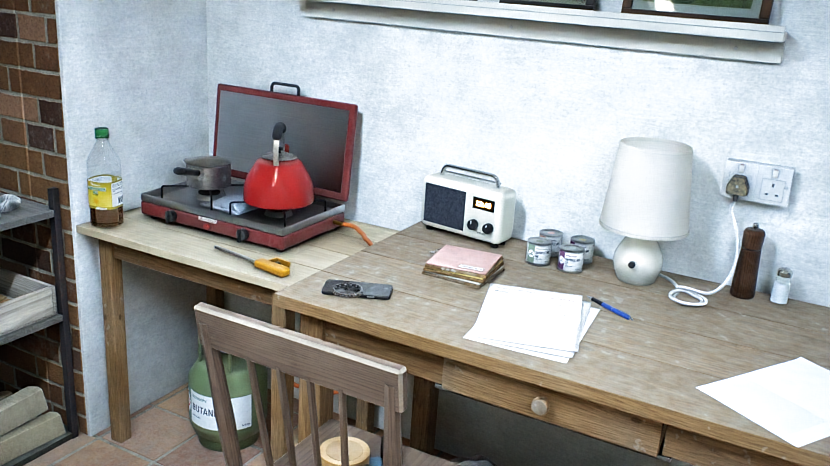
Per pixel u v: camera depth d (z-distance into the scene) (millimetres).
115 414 2464
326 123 2362
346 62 2365
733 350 1623
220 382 1427
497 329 1638
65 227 2317
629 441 1473
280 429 2132
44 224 2361
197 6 2538
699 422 1362
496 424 2427
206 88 2648
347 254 2183
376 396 1239
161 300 2666
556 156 2124
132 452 2454
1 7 2214
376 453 1738
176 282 2711
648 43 1925
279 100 2431
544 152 2137
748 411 1391
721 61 1872
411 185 2362
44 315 2328
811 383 1504
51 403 2571
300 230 2196
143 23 2363
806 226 1871
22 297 2250
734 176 1869
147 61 2406
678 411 1378
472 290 1844
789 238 1896
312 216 2238
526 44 2088
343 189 2367
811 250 1879
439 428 2535
